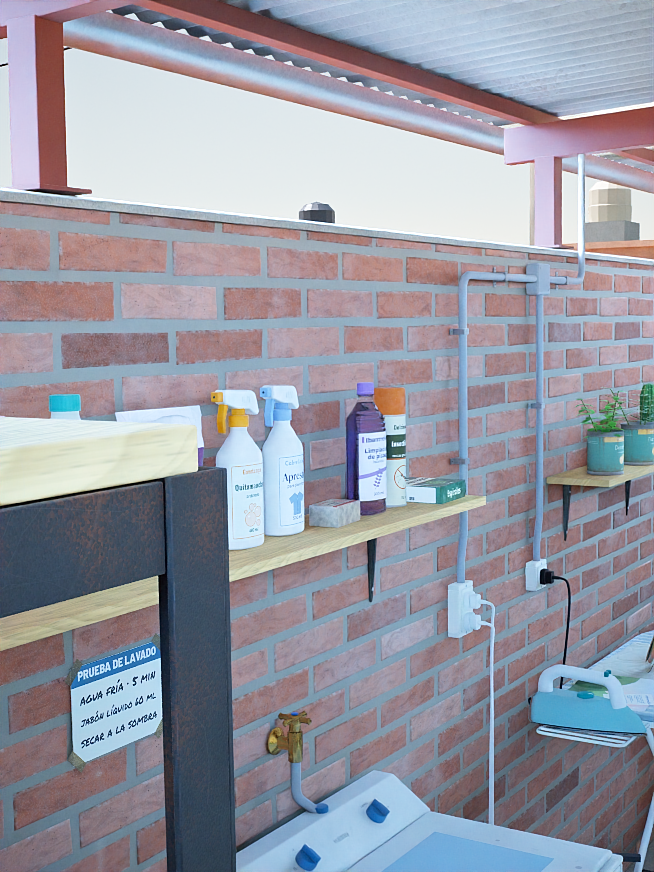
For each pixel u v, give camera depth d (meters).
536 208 3.511
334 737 2.506
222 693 0.566
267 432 2.273
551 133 3.473
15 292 1.739
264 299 2.246
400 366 2.677
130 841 1.993
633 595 4.043
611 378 3.795
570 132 3.443
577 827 3.701
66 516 0.483
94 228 1.872
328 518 2.232
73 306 1.836
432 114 3.316
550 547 3.428
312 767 2.445
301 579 2.382
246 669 2.243
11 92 1.847
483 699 3.102
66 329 1.831
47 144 1.842
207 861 0.561
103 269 1.888
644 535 4.122
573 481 3.341
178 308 2.043
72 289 1.833
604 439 3.382
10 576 0.459
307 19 2.454
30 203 1.747
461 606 2.906
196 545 0.546
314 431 2.403
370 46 2.719
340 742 2.526
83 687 1.880
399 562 2.710
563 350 3.461
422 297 2.751
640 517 4.083
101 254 1.883
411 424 2.734
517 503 3.230
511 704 3.250
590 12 2.528
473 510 3.008
